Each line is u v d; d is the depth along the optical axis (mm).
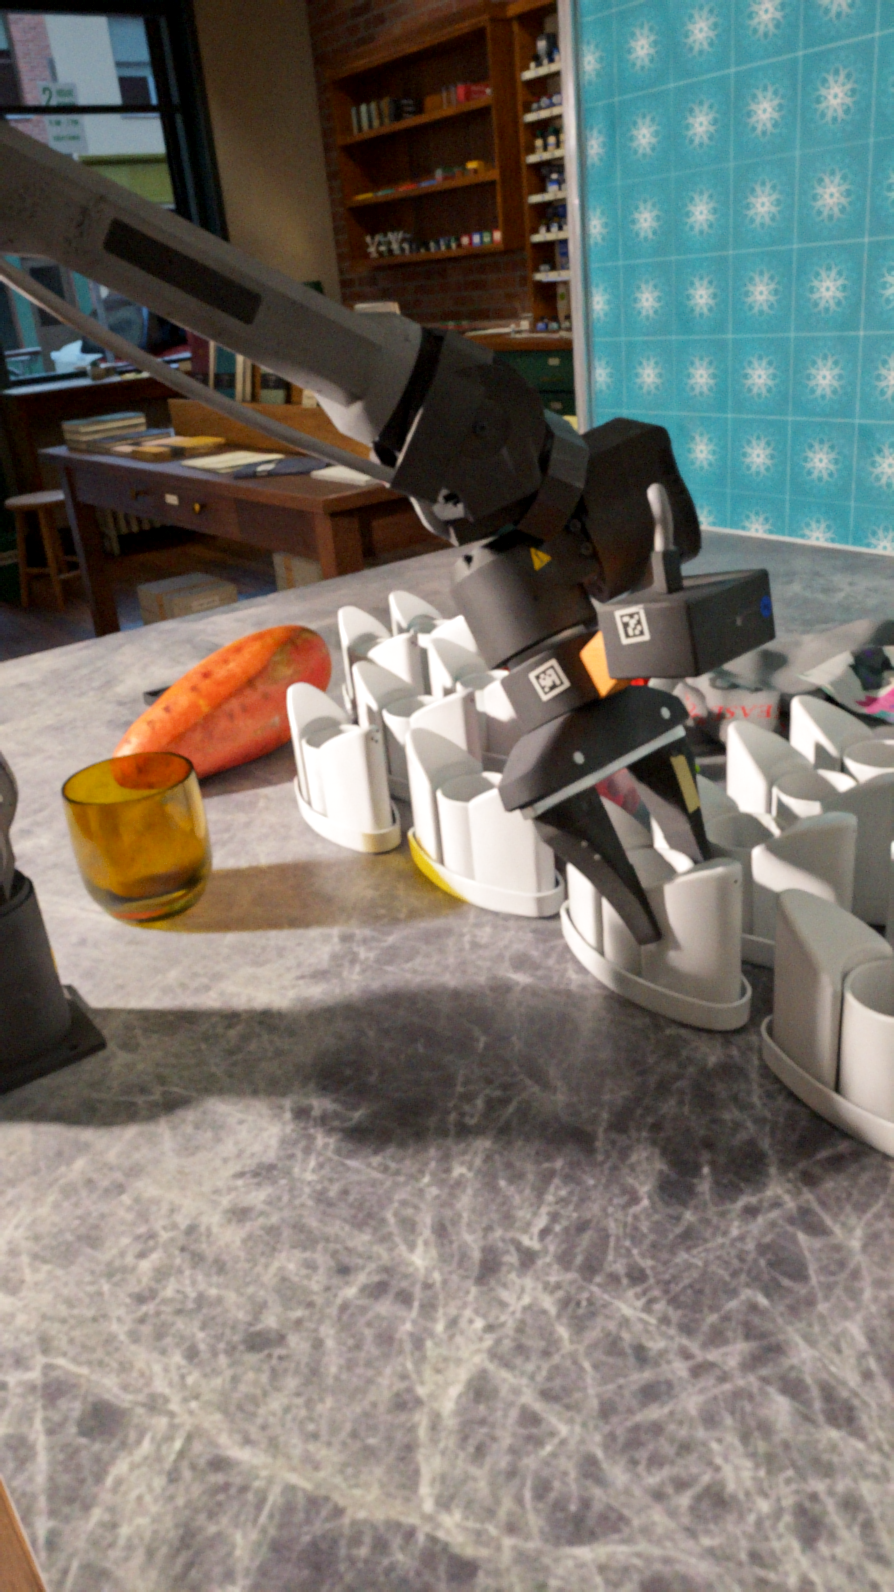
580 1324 397
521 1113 498
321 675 900
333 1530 339
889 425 1239
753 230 1298
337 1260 433
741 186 1292
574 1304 404
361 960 622
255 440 3035
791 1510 332
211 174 5893
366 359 477
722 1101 493
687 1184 451
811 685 883
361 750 708
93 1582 332
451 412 481
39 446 5781
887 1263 408
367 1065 539
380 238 5874
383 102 5532
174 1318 415
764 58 1222
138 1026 585
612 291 1494
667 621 463
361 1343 398
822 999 459
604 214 1464
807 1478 340
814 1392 365
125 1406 384
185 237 444
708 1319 394
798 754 647
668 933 531
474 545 1534
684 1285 407
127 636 1277
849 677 898
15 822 836
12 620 4905
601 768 544
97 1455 368
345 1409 375
